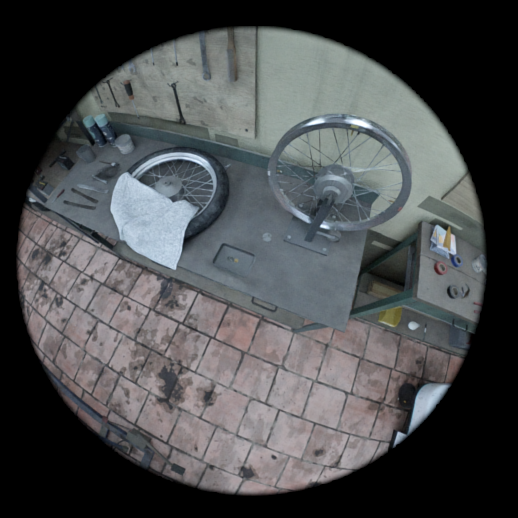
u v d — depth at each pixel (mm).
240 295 1493
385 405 1338
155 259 877
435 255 863
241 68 666
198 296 1652
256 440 1274
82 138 1458
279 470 1191
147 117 1061
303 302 798
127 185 925
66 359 1442
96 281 1697
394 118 630
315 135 825
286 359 1478
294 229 906
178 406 1355
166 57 690
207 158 978
